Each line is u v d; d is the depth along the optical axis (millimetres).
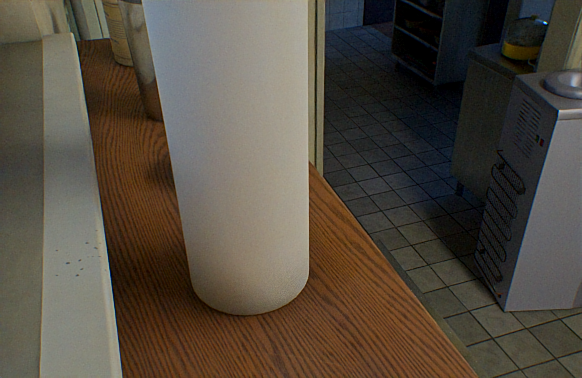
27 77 510
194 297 422
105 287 282
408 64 4301
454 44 3895
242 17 285
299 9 307
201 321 402
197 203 358
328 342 383
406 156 3451
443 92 4216
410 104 4062
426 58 4185
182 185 360
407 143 3585
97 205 343
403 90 4270
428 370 363
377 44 5125
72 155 392
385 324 395
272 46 301
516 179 2147
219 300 401
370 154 3482
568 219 2094
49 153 395
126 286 435
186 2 282
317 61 1792
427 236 2791
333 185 3199
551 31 2195
